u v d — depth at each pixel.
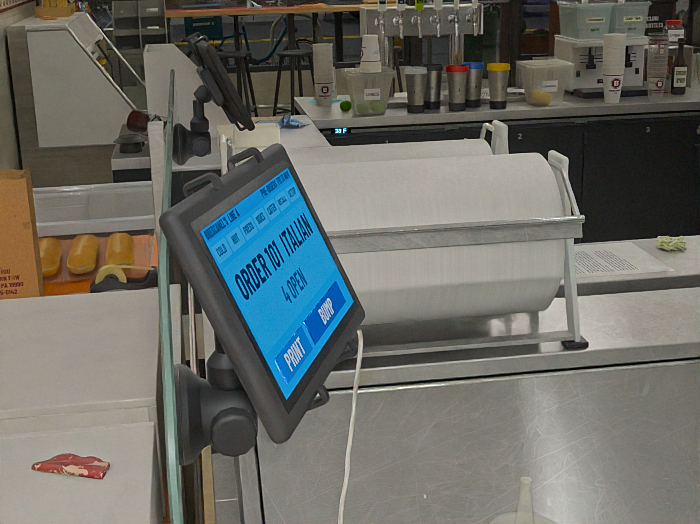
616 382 1.323
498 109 4.590
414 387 1.300
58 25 5.630
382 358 1.322
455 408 1.280
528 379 1.319
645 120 4.730
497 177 1.303
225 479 1.440
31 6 6.696
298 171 1.298
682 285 1.626
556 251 1.291
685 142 4.747
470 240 1.256
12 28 5.565
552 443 1.250
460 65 4.578
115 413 1.342
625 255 1.725
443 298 1.307
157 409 1.359
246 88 8.817
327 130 4.528
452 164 1.321
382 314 1.316
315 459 1.216
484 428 1.261
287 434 0.727
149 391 1.363
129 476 1.144
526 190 1.294
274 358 0.749
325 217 1.250
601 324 1.420
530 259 1.288
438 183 1.289
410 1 9.430
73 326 1.608
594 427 1.271
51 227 2.303
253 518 1.150
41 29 5.594
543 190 1.296
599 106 4.622
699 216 4.862
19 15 6.179
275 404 0.725
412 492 1.191
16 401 1.343
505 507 1.183
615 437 1.261
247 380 0.718
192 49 2.074
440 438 1.247
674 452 1.250
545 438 1.255
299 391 0.767
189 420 0.834
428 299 1.304
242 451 0.834
